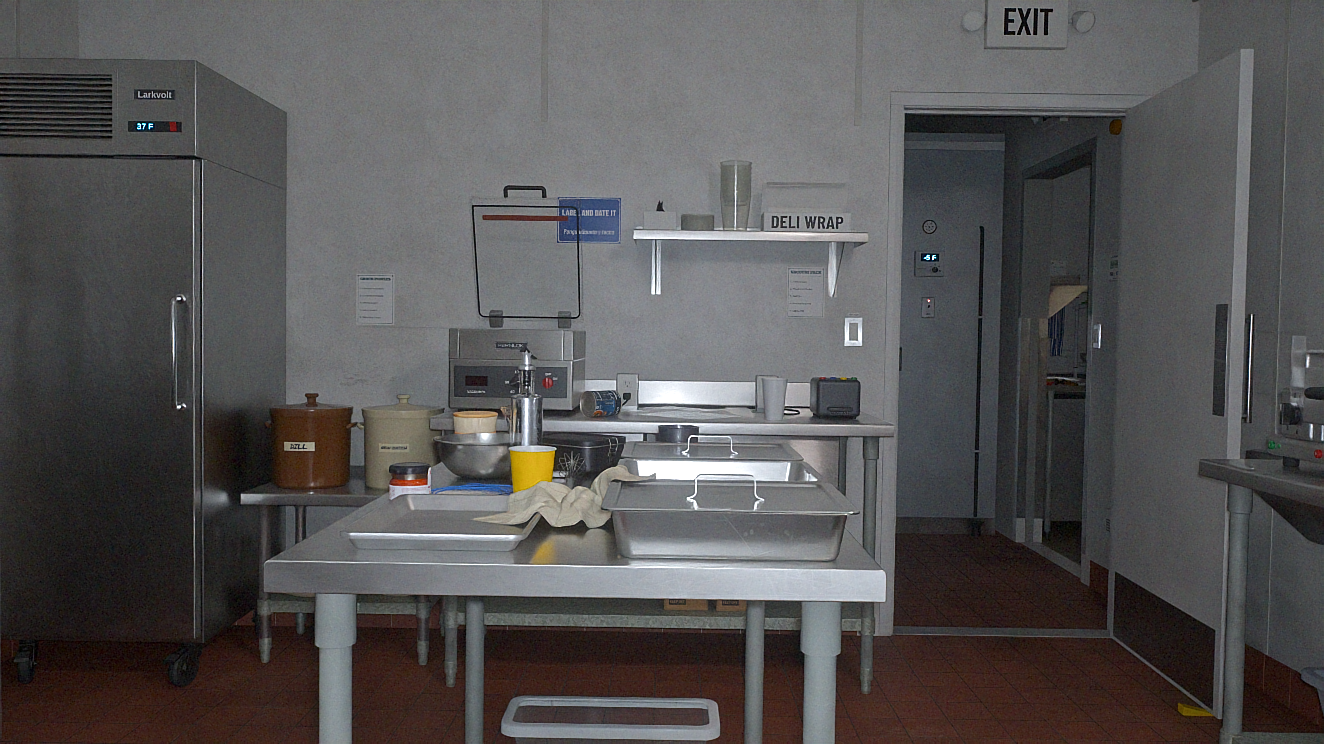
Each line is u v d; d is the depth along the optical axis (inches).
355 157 162.53
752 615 91.23
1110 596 168.95
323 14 161.79
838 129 161.83
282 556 51.63
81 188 130.94
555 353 139.58
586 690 137.52
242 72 162.20
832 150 161.95
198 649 138.31
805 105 161.73
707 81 161.71
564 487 65.53
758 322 162.97
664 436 84.15
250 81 162.24
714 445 82.50
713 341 163.13
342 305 163.36
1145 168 154.02
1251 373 129.80
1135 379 156.41
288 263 163.19
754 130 161.93
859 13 161.02
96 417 131.94
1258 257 143.64
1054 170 225.76
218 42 162.06
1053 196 304.50
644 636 162.37
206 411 135.03
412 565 50.71
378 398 163.83
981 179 247.85
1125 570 159.00
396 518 61.89
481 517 62.68
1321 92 130.22
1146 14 160.86
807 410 157.15
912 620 173.76
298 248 163.09
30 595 132.81
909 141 247.66
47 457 132.17
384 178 162.61
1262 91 143.26
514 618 137.62
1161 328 147.64
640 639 160.75
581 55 161.72
